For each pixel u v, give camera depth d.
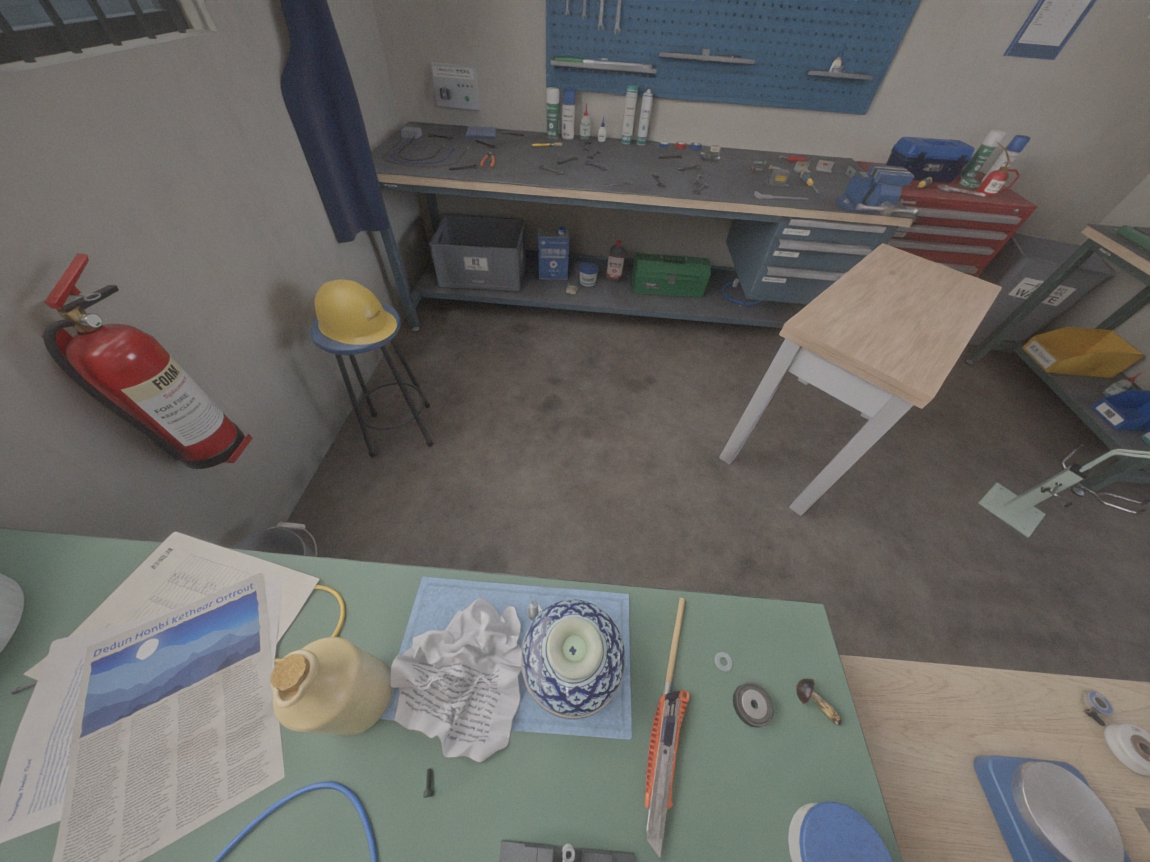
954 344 1.287
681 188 1.754
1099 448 2.055
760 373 2.293
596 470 1.811
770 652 0.595
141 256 0.990
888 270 1.582
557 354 2.308
